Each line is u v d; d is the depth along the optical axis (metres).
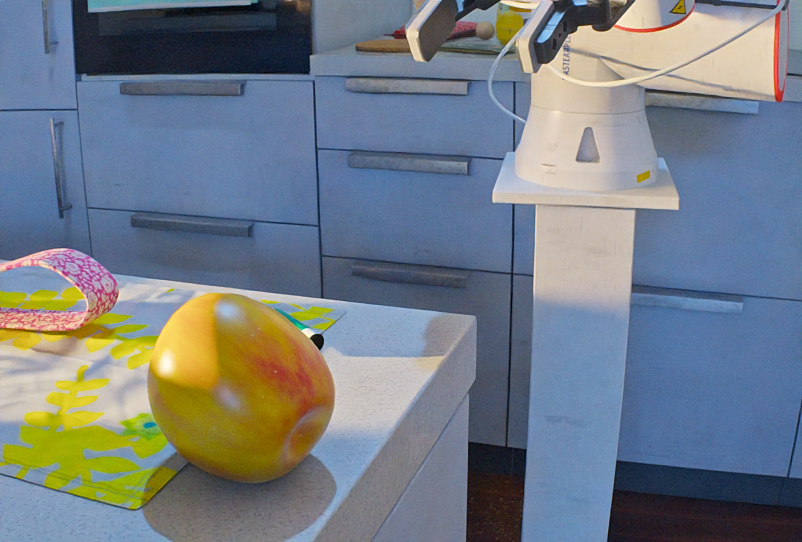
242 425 0.329
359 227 1.905
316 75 1.820
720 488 1.883
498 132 1.750
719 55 0.806
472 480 2.029
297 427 0.354
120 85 1.956
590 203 0.882
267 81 1.874
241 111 1.914
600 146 0.887
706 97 1.569
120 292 0.566
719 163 1.626
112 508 0.341
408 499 0.433
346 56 1.787
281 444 0.337
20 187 2.181
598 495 1.022
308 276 1.979
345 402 0.428
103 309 0.497
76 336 0.500
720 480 1.877
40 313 0.517
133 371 0.457
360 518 0.372
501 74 1.698
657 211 1.693
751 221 1.637
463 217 1.825
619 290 0.944
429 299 1.902
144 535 0.324
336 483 0.361
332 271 1.956
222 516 0.338
